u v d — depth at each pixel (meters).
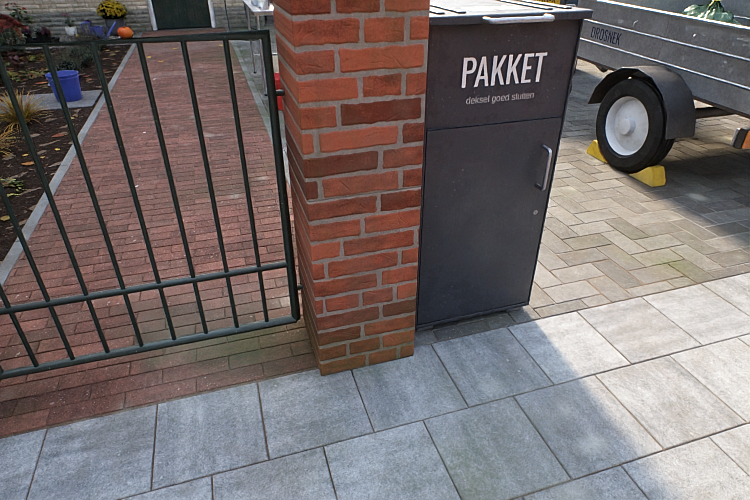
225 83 5.087
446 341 1.776
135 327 1.594
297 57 1.123
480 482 1.311
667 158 3.281
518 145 1.532
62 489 1.297
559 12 1.338
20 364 1.683
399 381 1.614
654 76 2.729
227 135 3.697
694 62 2.675
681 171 3.096
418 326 1.782
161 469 1.345
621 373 1.642
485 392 1.573
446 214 1.578
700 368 1.660
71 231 2.462
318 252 1.392
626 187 2.894
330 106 1.200
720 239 2.383
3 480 1.319
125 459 1.372
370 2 1.112
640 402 1.538
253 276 2.126
